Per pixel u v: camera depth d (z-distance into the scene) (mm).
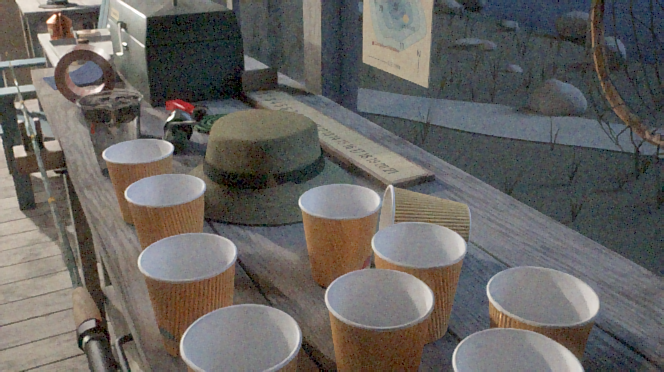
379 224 806
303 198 716
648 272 744
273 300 697
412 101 6682
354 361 522
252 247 804
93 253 1817
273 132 894
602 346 623
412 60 971
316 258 706
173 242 633
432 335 623
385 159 1039
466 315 670
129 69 1492
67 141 1163
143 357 648
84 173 1026
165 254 630
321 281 718
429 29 918
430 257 661
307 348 624
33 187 3223
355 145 1099
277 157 877
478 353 492
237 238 826
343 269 701
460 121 6071
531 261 768
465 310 678
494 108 6438
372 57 1072
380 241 640
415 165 1015
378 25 1036
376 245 629
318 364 604
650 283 723
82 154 1103
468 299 697
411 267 578
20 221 2884
